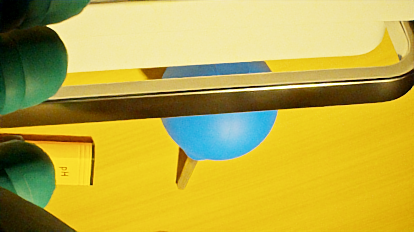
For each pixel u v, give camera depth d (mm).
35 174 114
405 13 192
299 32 226
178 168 410
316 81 197
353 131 407
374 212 463
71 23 181
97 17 180
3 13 89
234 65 317
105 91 193
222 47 227
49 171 116
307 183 433
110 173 407
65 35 184
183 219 443
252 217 449
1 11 88
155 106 197
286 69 369
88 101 192
